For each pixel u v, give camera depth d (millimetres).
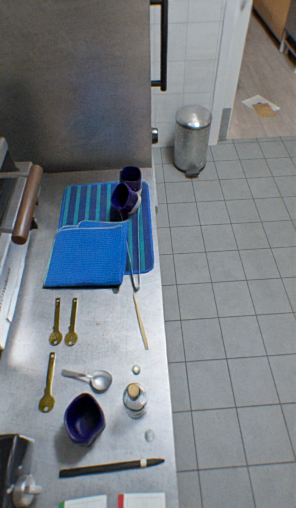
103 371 560
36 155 887
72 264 690
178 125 2059
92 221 776
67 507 452
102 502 455
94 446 499
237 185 2199
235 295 1682
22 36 669
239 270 1776
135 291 665
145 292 664
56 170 930
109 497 460
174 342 1532
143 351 589
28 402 538
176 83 2116
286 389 1397
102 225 765
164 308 1642
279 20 3416
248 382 1417
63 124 823
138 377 561
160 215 2038
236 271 1773
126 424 517
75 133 845
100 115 811
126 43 691
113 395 543
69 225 770
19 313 638
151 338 603
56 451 495
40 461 488
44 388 549
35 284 679
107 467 475
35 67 716
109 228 751
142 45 696
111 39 684
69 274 674
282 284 1718
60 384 555
